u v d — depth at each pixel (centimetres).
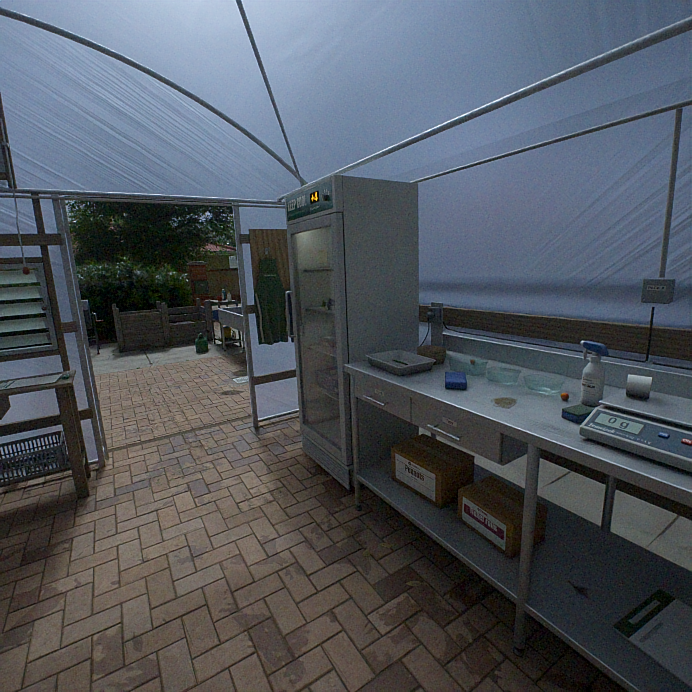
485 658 137.0
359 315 226.0
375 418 244.5
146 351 718.3
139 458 299.7
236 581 176.6
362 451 242.8
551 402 142.3
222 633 150.8
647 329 148.4
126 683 132.4
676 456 92.7
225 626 153.8
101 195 263.8
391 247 231.4
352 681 131.1
